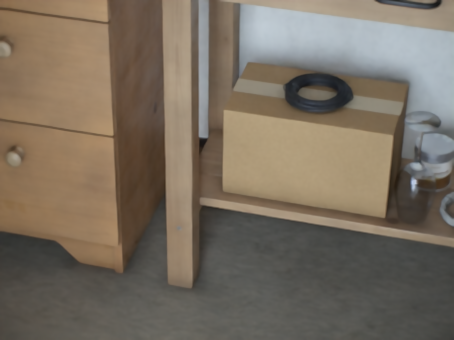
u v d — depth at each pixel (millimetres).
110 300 2766
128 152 2736
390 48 2790
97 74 2543
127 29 2596
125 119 2678
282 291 2796
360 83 2719
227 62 2840
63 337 2670
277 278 2831
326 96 2675
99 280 2819
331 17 2786
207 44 2902
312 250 2912
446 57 2768
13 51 2564
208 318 2723
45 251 2898
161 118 2946
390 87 2708
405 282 2825
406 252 2910
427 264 2876
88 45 2511
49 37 2524
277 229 2973
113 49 2529
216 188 2755
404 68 2808
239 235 2953
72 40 2515
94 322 2709
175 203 2683
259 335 2682
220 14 2779
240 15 2840
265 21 2832
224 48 2823
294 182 2683
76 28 2497
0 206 2795
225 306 2754
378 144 2581
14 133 2676
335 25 2794
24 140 2679
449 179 2761
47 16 2500
